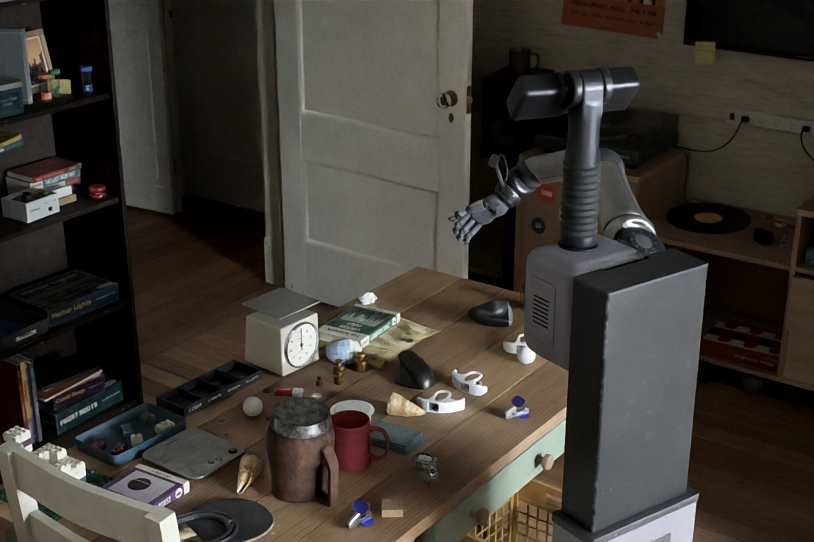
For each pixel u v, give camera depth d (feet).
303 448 7.767
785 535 11.979
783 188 15.149
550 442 9.084
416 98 15.047
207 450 8.473
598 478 7.009
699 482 12.860
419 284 11.304
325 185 16.381
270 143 16.885
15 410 12.832
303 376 9.622
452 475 8.295
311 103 16.097
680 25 15.265
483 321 10.365
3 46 12.010
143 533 6.698
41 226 12.282
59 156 13.390
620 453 7.052
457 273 15.433
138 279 17.857
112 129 12.767
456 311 10.755
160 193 20.228
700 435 13.756
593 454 6.971
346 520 7.804
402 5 14.757
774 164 15.121
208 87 20.238
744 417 14.130
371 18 15.094
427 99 14.952
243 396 9.318
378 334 10.247
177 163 20.069
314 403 7.985
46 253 13.611
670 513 7.422
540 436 8.929
